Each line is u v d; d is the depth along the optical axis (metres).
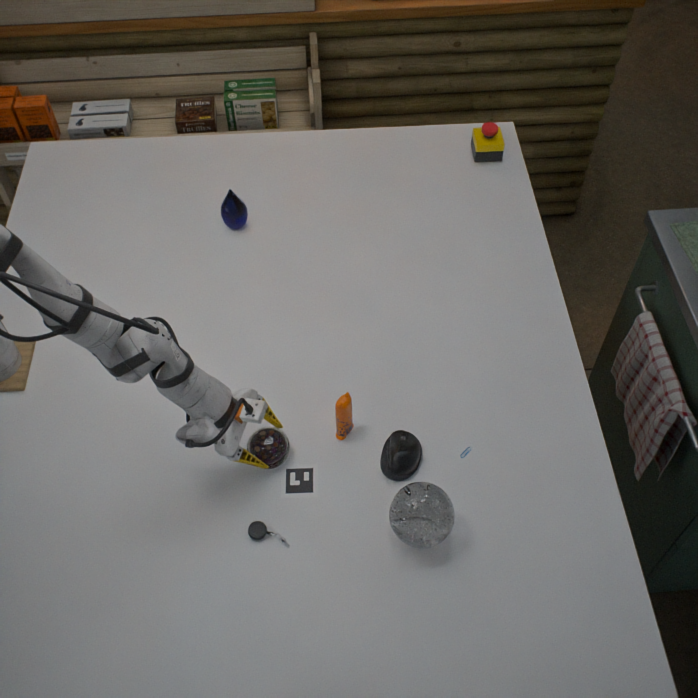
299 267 1.709
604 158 3.273
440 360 1.558
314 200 1.837
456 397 1.505
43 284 1.027
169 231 1.777
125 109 2.327
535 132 2.717
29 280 1.025
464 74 2.523
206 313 1.632
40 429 1.465
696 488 1.716
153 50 2.360
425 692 1.186
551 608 1.261
